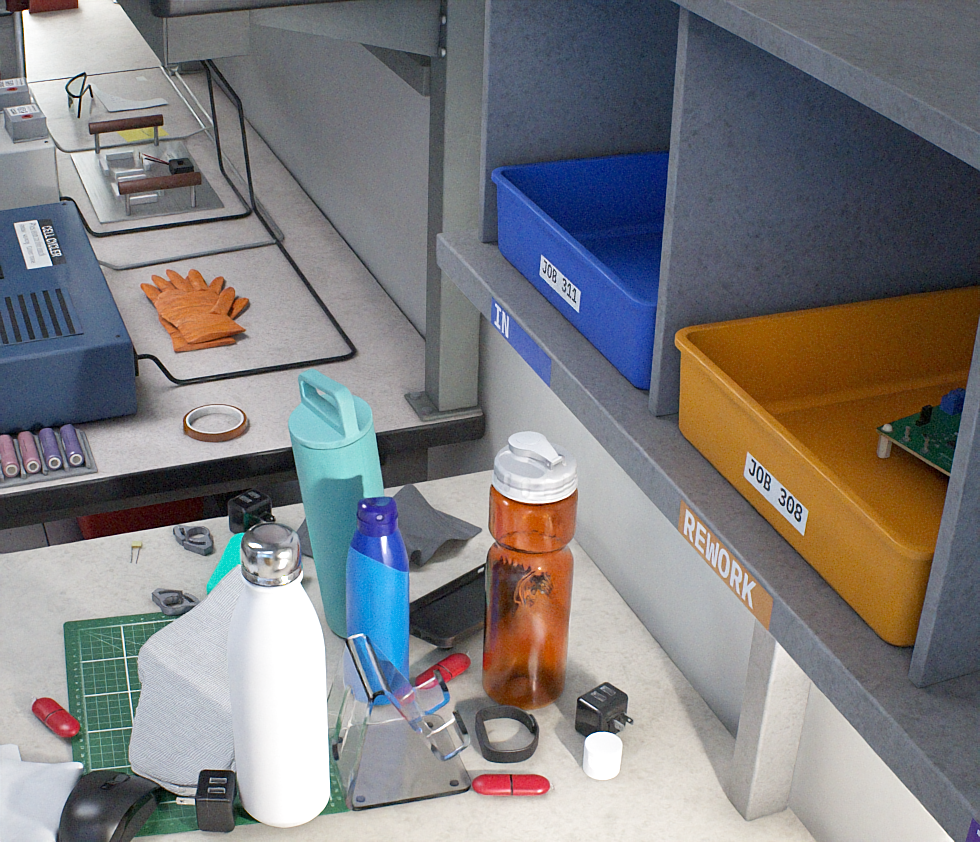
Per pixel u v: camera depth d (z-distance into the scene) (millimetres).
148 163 2500
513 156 914
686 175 699
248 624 1144
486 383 1841
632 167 931
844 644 602
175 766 1282
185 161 2490
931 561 576
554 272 842
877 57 550
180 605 1476
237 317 2045
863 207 744
